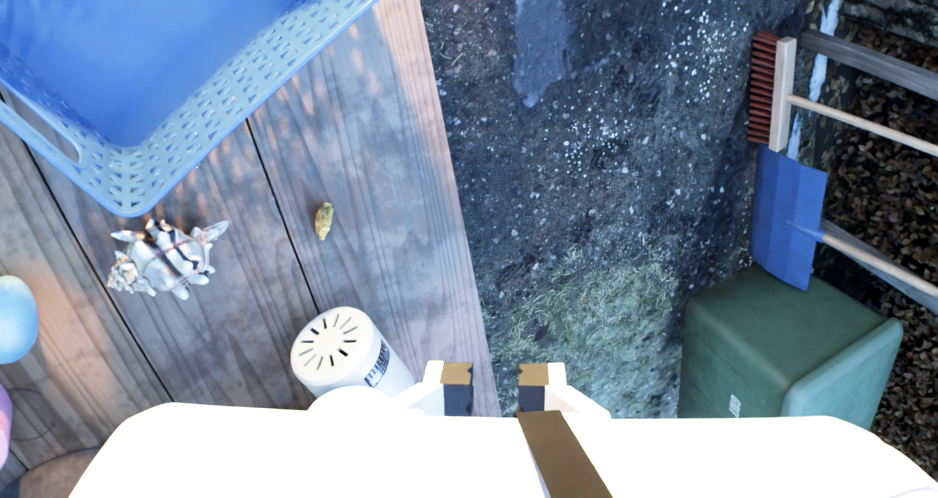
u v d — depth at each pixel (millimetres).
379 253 694
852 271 2704
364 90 598
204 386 682
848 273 2686
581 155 1739
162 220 576
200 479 149
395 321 748
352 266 687
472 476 150
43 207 522
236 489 146
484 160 1620
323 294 689
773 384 1921
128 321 608
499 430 166
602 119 1709
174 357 649
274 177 603
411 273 724
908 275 1707
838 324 2007
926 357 2123
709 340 2186
